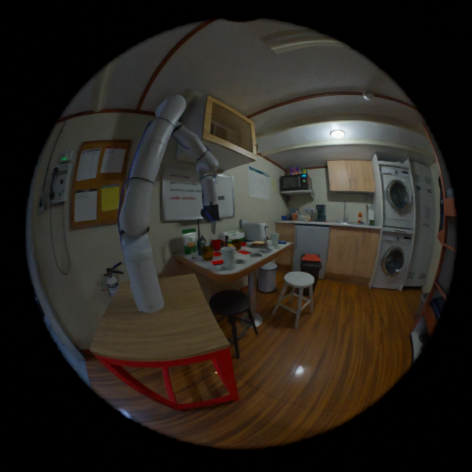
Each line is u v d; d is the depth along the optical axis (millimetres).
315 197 2233
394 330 387
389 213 1008
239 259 811
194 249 1033
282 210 2456
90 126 251
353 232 1443
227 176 1332
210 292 1296
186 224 1060
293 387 393
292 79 406
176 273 1008
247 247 1169
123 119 461
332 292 1433
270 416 188
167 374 399
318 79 331
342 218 1945
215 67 332
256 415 209
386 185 971
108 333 156
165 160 841
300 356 656
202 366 611
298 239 1994
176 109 279
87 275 437
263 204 1927
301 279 1098
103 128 360
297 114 804
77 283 353
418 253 629
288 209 2638
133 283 282
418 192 547
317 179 2143
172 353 183
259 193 1828
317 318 1045
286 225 2143
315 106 634
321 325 934
